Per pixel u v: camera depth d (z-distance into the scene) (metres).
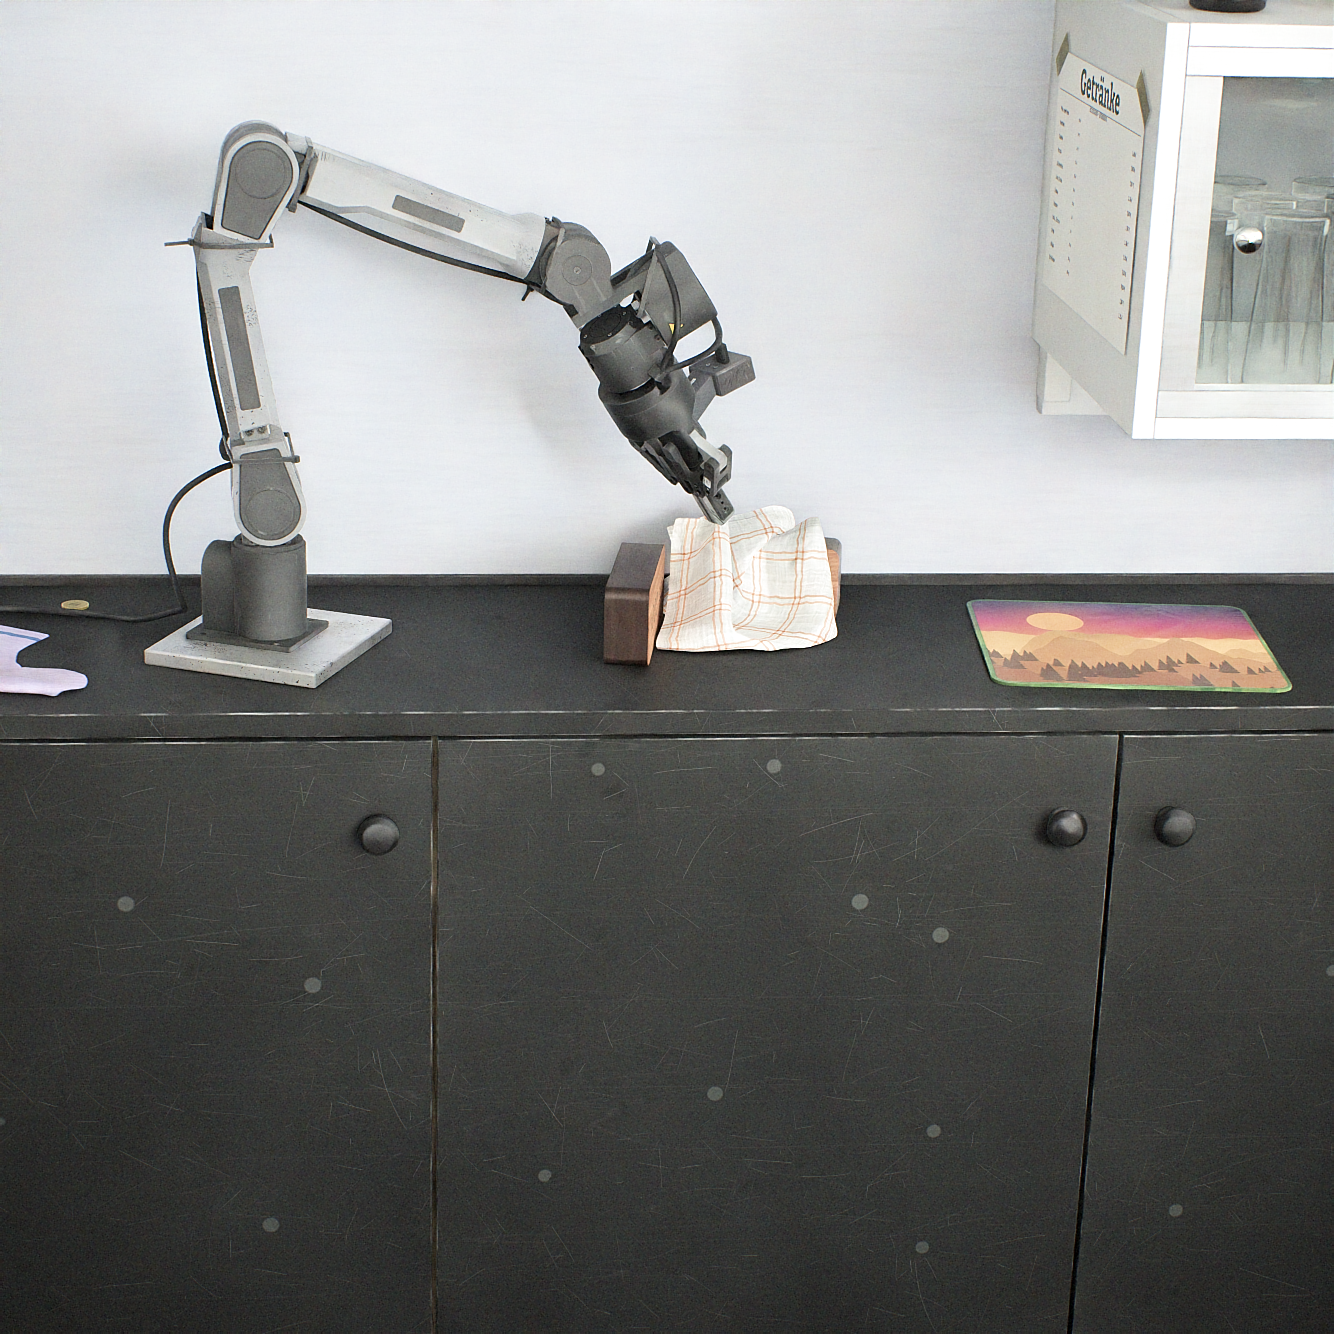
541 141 2.516
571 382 2.592
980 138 2.553
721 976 2.418
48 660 2.407
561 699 2.351
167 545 2.445
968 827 2.394
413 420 2.589
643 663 2.431
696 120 2.523
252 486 2.358
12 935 2.344
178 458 2.580
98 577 2.604
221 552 2.422
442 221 2.332
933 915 2.418
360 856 2.350
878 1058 2.459
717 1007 2.428
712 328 2.588
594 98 2.508
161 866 2.336
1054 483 2.669
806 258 2.574
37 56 2.450
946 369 2.622
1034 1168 2.511
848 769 2.366
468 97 2.497
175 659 2.392
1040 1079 2.481
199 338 2.546
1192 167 2.197
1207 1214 2.544
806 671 2.436
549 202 2.535
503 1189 2.467
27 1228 2.435
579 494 2.628
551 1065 2.431
